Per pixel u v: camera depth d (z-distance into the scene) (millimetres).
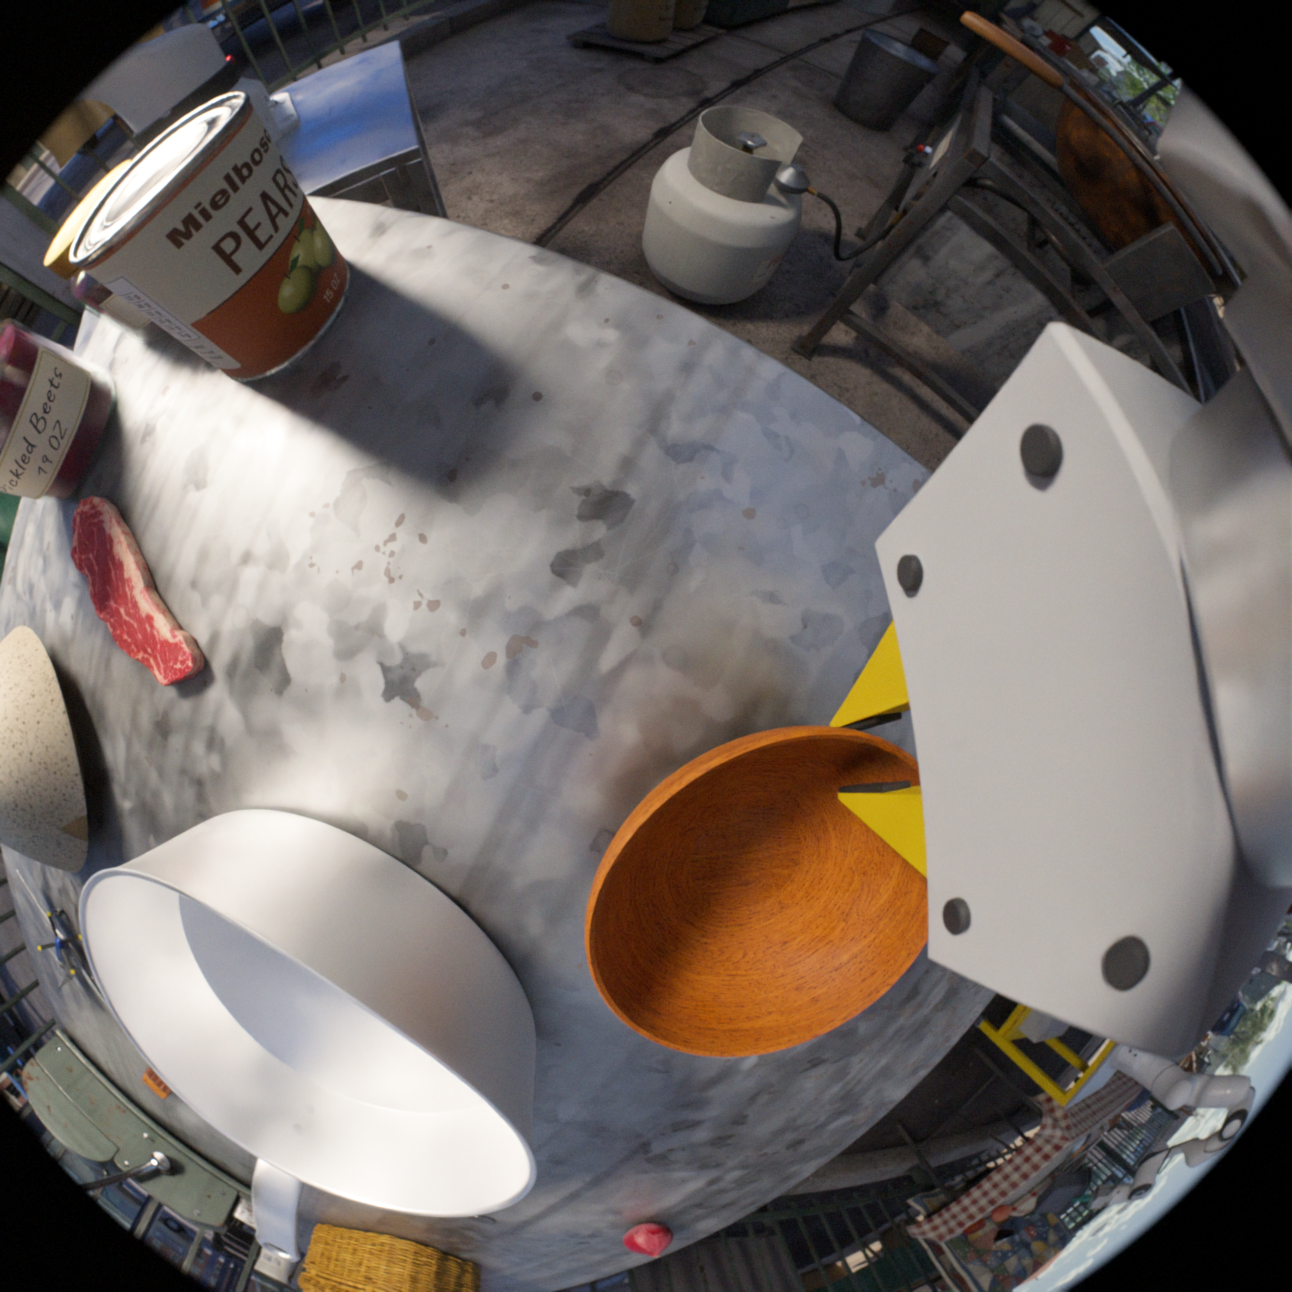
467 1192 101
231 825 127
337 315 148
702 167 555
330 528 154
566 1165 172
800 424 171
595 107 886
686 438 167
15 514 361
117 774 141
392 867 149
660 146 915
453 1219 166
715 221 632
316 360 149
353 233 147
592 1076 171
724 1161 183
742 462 169
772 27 929
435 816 161
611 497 164
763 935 161
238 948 146
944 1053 197
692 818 158
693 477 167
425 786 160
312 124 202
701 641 169
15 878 114
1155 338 328
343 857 137
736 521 169
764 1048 123
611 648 166
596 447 163
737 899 166
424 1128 144
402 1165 116
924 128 815
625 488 165
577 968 168
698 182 593
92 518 127
